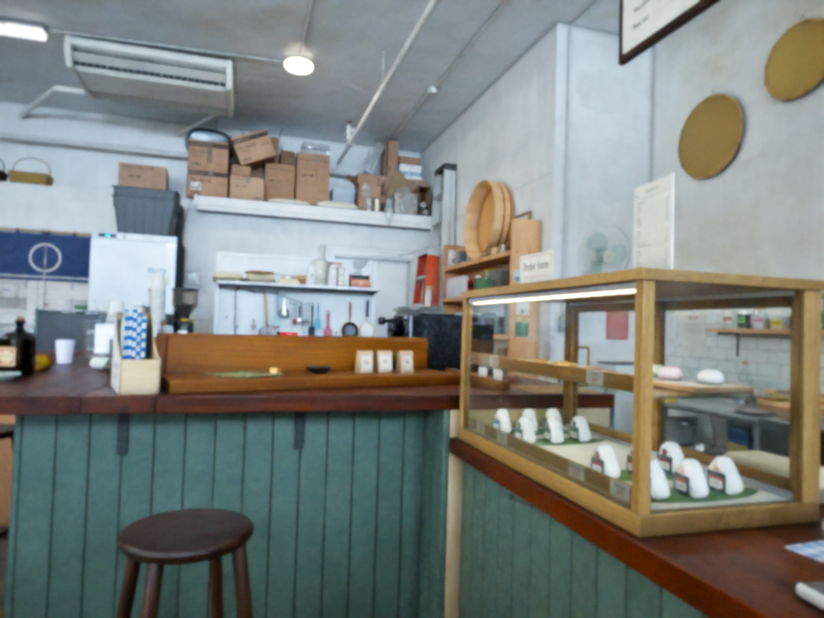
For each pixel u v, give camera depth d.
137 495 1.804
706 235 3.838
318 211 6.149
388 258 6.556
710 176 3.772
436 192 6.388
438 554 1.875
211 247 6.003
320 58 4.865
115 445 1.789
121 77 4.800
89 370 2.327
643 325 1.014
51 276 5.530
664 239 1.216
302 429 1.949
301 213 6.100
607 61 4.297
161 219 5.259
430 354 2.908
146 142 6.459
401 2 3.985
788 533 1.053
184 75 4.863
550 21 4.168
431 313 3.080
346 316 4.710
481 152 5.464
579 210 4.199
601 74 4.278
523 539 1.470
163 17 4.284
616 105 4.311
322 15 4.185
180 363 1.915
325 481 1.978
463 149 5.931
